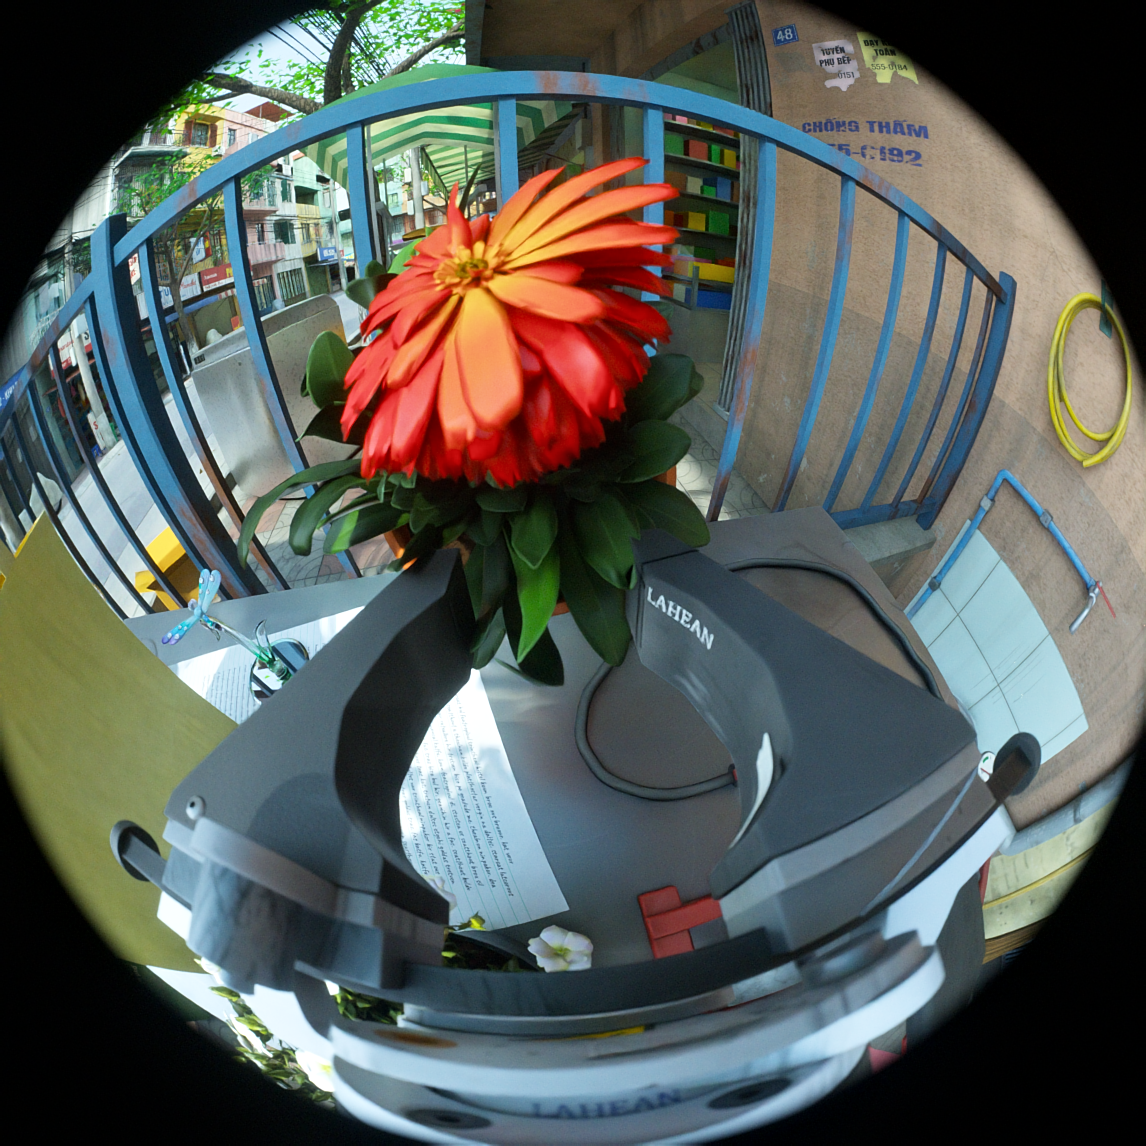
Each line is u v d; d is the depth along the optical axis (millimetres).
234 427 1404
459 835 207
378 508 131
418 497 104
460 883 182
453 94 139
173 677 165
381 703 60
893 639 295
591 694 278
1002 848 261
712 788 218
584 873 191
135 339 182
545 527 89
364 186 193
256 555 436
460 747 254
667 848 200
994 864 280
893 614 316
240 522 394
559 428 59
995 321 338
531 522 98
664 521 128
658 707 276
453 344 50
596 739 260
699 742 253
